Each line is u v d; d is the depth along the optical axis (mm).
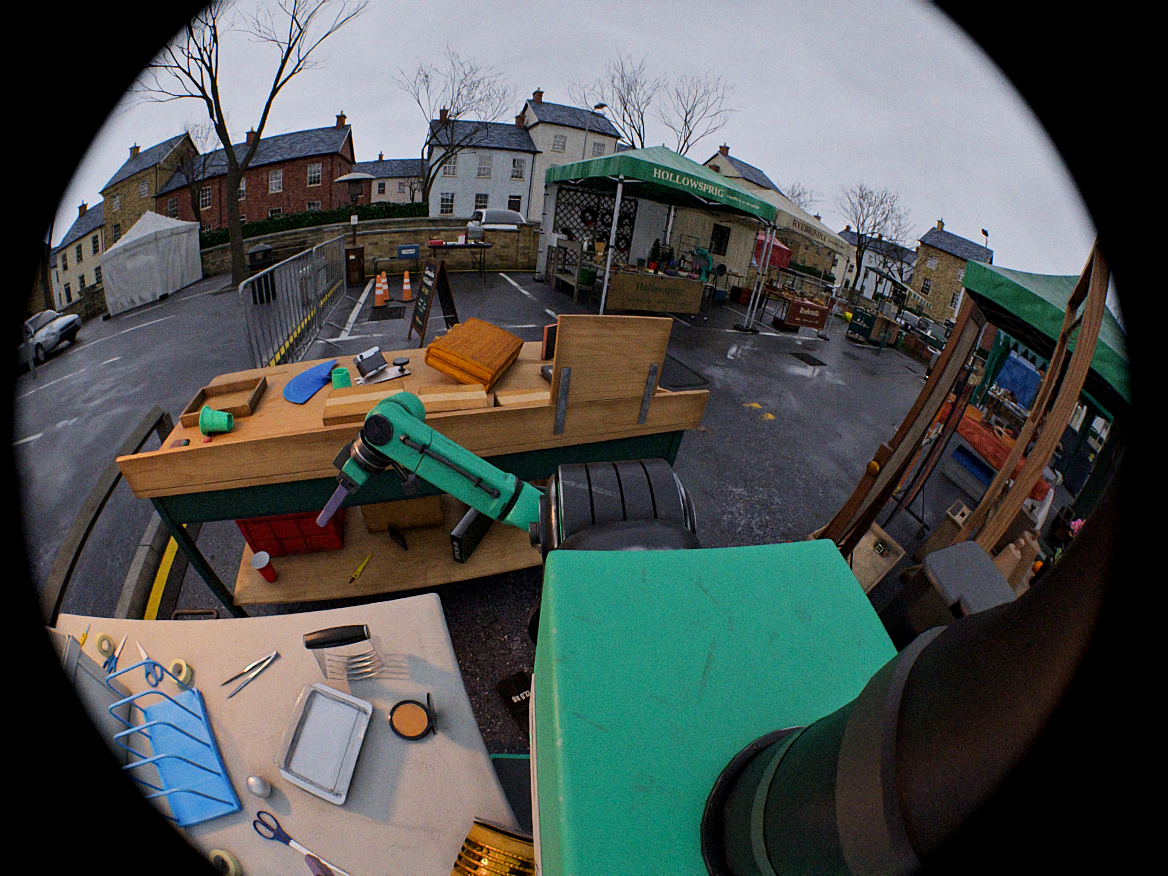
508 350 1302
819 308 6821
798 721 89
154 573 991
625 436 1109
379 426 426
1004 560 572
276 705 392
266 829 194
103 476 819
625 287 4960
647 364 993
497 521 1502
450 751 424
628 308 5166
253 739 320
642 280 4997
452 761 410
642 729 91
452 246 6093
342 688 466
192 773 191
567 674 106
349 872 195
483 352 1209
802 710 93
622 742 87
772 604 135
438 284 3635
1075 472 2892
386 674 513
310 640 417
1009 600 94
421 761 398
